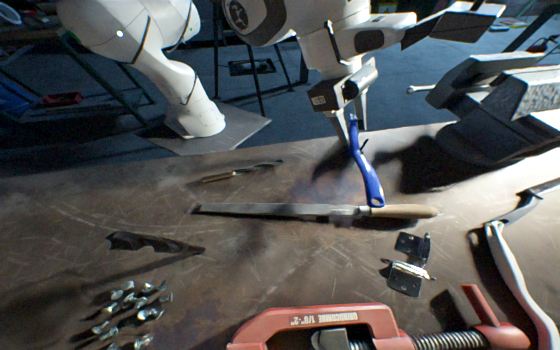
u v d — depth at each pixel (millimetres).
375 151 378
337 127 326
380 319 198
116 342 206
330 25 203
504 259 241
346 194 318
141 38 353
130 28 334
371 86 2131
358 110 358
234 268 250
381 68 2397
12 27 1037
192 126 590
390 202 309
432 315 219
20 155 1511
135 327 214
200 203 309
